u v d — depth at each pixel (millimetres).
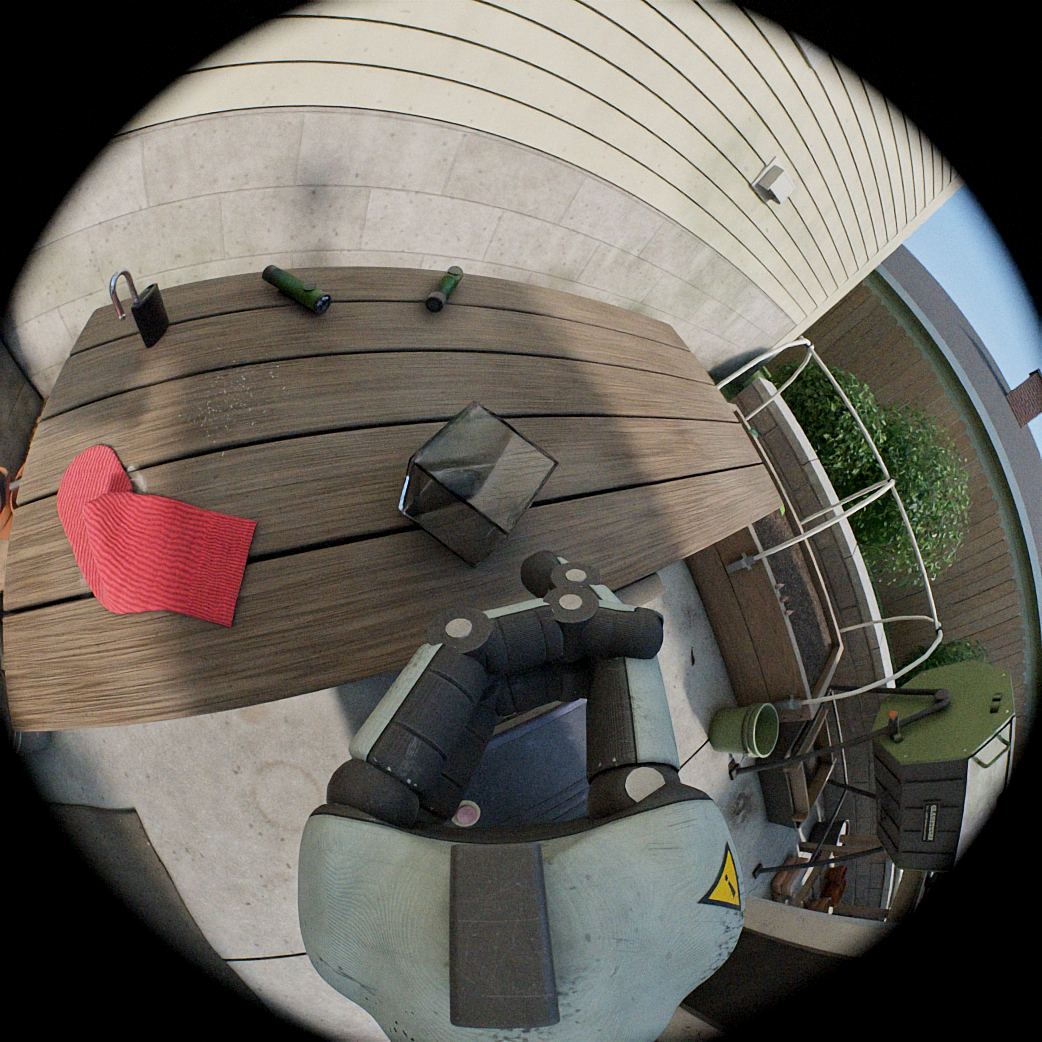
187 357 226
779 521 1146
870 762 836
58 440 128
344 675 201
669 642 1009
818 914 127
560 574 161
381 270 391
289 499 231
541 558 175
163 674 138
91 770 220
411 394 320
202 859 280
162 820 277
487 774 439
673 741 84
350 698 613
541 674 130
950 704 407
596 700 102
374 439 283
